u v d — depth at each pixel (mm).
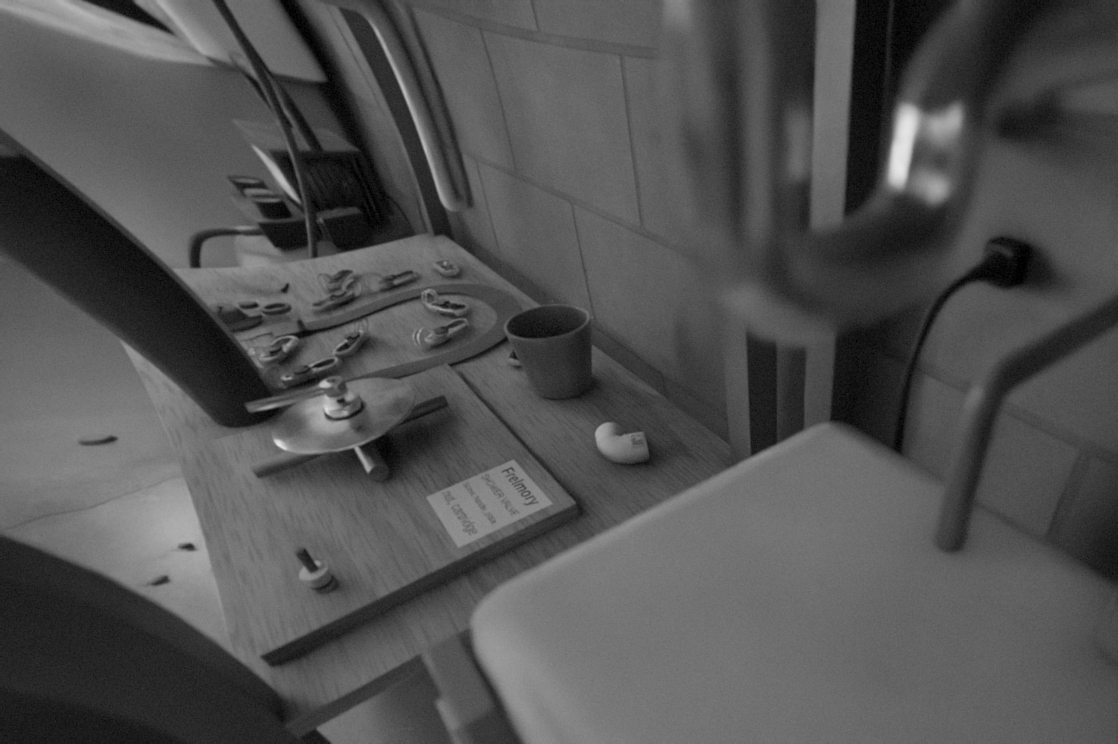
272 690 503
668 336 873
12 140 731
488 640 308
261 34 1525
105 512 1006
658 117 672
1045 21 179
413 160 1263
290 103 1294
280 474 701
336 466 712
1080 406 445
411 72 1120
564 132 847
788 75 133
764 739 262
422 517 646
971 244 456
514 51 855
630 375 897
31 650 384
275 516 647
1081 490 475
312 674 523
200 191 1629
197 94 1557
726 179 141
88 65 1496
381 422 694
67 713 337
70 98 1512
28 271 692
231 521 641
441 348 962
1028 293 438
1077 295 411
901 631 303
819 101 436
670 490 706
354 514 650
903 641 298
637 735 263
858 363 572
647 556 341
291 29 1544
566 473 729
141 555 935
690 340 831
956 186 190
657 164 713
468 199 1286
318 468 709
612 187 813
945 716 269
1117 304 334
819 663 289
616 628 305
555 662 290
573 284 1050
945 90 176
